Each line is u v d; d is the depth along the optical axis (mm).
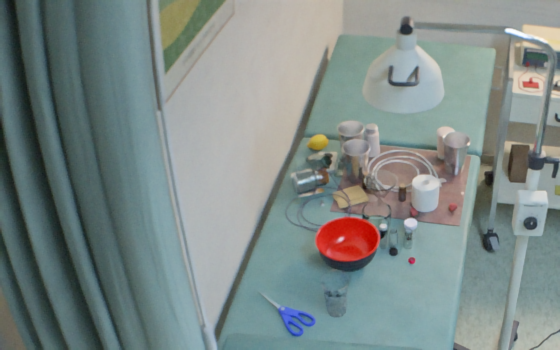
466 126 2666
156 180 756
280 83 2351
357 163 2365
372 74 1742
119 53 617
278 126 2421
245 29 1903
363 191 2399
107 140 681
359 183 2437
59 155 695
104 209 753
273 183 2476
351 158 2348
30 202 732
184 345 931
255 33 1994
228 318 2019
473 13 3027
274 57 2227
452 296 2156
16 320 876
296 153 2524
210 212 1905
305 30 2523
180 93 1559
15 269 798
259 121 2203
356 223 2224
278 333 2003
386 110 1754
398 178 2472
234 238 2144
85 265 806
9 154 672
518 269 2272
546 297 3057
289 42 2357
